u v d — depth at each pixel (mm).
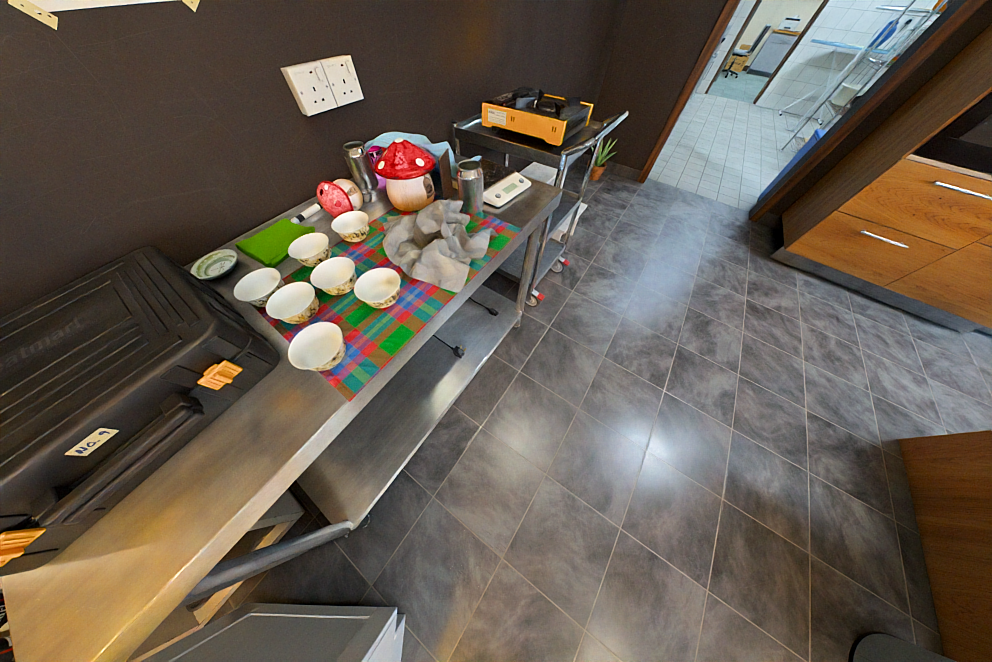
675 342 1340
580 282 1581
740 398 1164
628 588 794
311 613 645
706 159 2713
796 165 1726
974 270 1182
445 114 907
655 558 837
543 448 1044
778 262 1734
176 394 280
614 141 2239
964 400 1153
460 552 848
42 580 239
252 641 528
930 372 1243
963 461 847
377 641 554
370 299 452
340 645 529
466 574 815
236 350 319
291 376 381
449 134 974
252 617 619
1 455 202
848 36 3181
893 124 1254
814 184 1675
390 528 883
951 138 987
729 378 1223
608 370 1246
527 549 855
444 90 849
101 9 313
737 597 775
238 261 528
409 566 824
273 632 563
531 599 780
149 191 434
